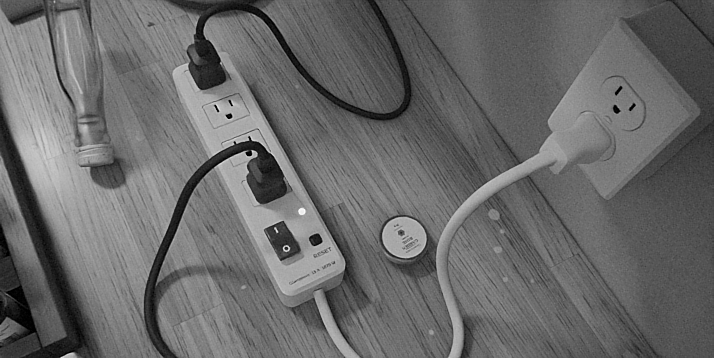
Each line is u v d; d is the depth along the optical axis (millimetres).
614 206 488
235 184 511
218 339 492
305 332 499
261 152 453
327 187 556
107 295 500
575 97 412
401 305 515
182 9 629
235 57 609
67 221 524
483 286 528
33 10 607
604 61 375
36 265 470
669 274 464
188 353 485
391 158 574
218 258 520
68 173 543
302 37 625
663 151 379
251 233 501
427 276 527
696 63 344
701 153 391
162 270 512
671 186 426
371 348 498
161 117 574
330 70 611
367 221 545
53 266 505
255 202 505
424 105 602
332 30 632
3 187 494
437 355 500
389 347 499
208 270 515
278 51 616
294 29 629
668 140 357
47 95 574
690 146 397
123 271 509
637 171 391
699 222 416
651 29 352
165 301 501
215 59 523
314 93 598
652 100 354
